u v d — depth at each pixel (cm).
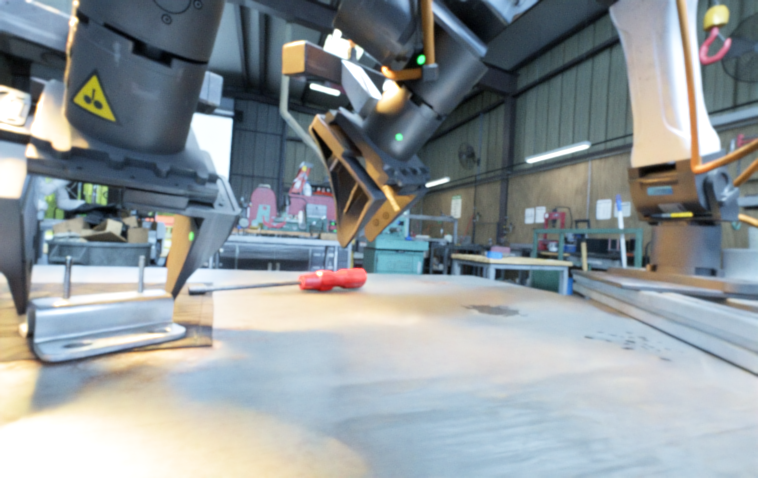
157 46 15.7
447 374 17.3
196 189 19.4
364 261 507.3
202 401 13.1
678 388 17.2
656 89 37.7
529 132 696.2
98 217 212.5
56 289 31.8
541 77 646.8
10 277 16.8
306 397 14.0
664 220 41.6
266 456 10.1
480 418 13.1
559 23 592.4
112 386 13.9
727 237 375.6
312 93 1018.3
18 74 845.1
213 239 21.3
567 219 573.1
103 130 17.0
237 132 1018.8
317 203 569.9
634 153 41.3
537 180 642.1
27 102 19.7
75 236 206.0
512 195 705.1
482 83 698.2
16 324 20.9
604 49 548.1
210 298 32.3
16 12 20.1
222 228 21.1
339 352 19.7
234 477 9.2
